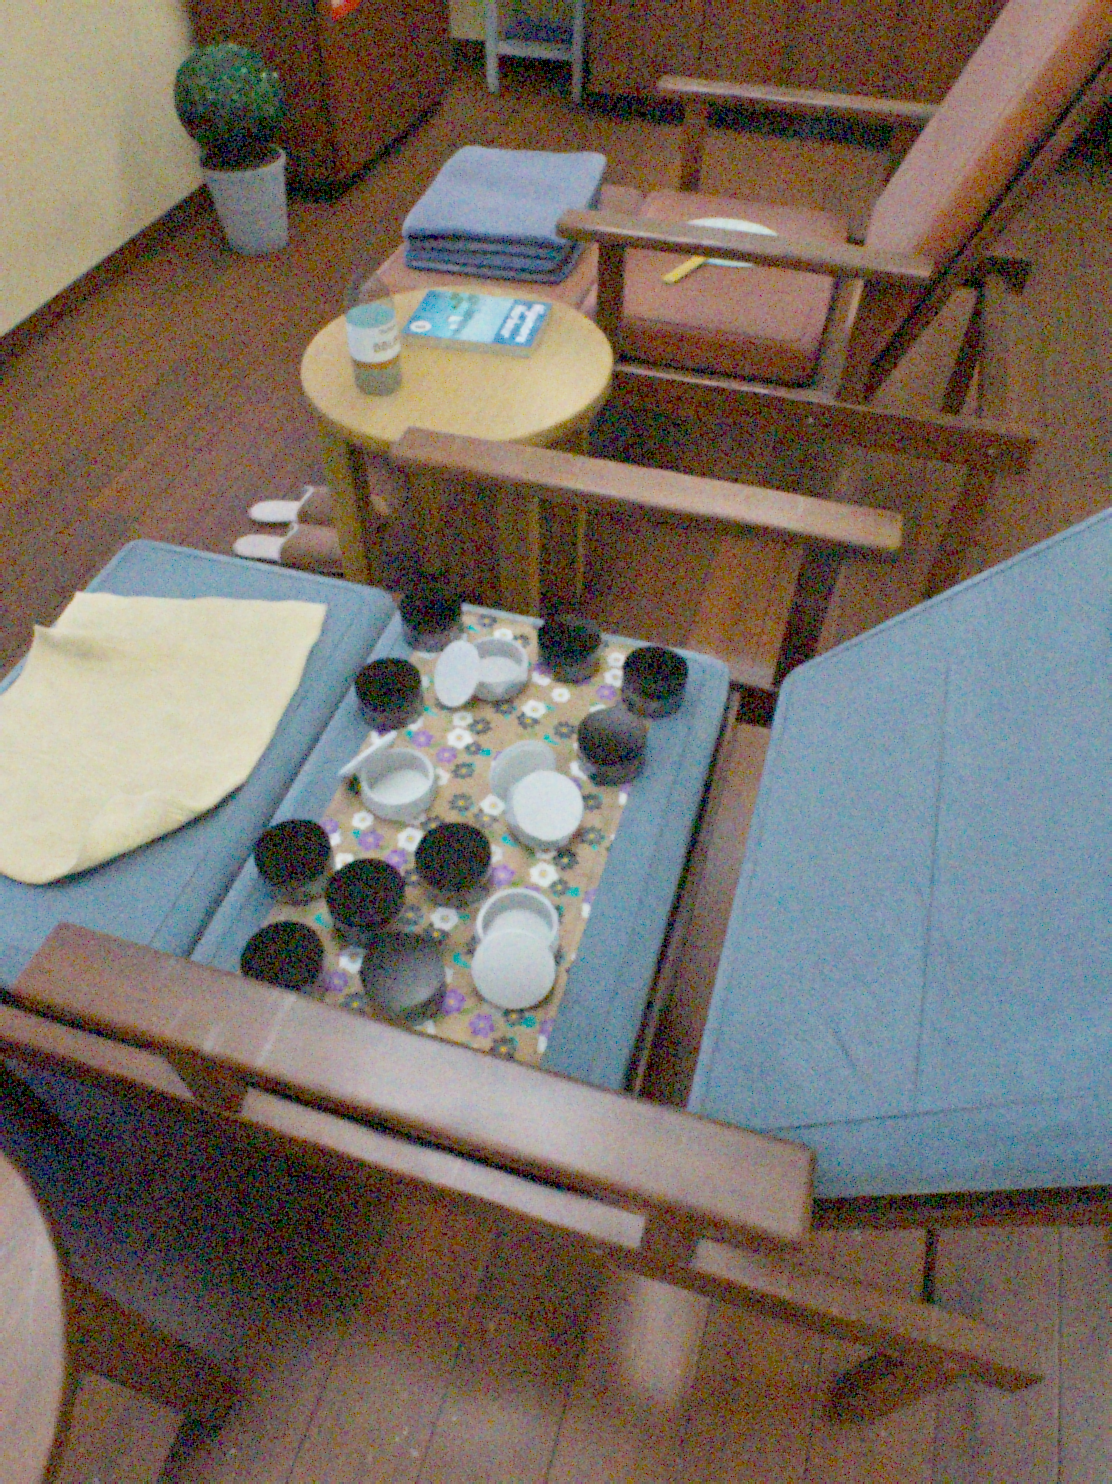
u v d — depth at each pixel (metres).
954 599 0.936
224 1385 0.967
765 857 0.916
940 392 2.225
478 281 1.719
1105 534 0.826
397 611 1.186
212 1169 1.150
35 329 2.373
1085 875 0.638
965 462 1.565
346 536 1.454
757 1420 0.990
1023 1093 0.579
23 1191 0.658
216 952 0.885
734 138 3.226
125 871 0.946
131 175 2.564
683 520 1.023
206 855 0.958
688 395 1.625
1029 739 0.751
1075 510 1.948
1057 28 1.213
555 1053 0.826
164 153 2.663
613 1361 1.025
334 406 1.272
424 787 0.998
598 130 3.270
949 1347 0.733
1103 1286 1.066
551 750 1.034
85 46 2.310
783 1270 0.768
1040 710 0.761
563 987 0.863
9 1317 0.610
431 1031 0.837
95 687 1.094
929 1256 0.812
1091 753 0.696
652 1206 0.591
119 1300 1.060
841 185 2.979
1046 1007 0.602
